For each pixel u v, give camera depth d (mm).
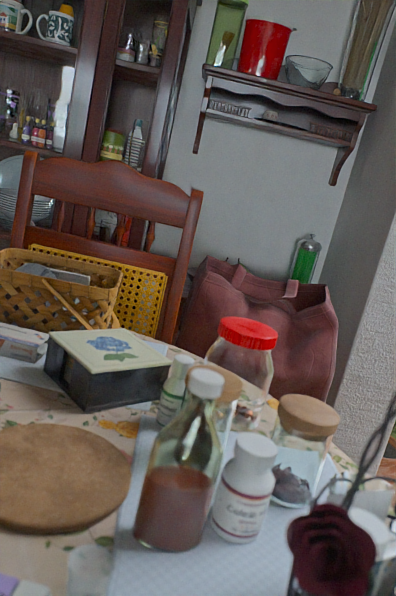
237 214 1985
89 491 571
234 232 2003
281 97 1710
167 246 2021
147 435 730
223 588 498
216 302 1237
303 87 1680
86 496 562
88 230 1189
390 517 528
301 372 1241
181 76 1800
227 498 554
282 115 1881
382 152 1635
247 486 543
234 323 816
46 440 647
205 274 1239
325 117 1880
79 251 1193
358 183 1810
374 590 469
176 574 501
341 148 1865
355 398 1567
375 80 1855
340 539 373
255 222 1992
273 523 609
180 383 734
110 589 466
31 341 880
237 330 783
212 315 1236
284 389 1276
